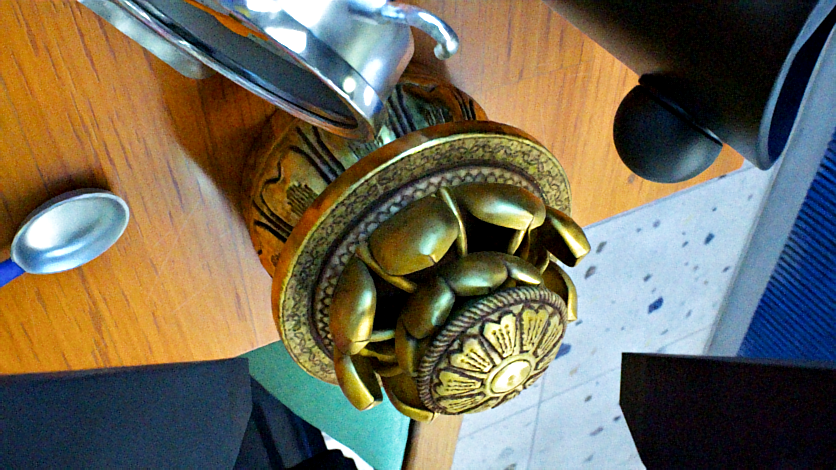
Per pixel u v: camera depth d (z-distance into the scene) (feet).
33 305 0.721
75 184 0.664
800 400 0.275
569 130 0.917
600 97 0.906
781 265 6.359
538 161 0.669
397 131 0.663
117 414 0.298
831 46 5.354
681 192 5.674
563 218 0.648
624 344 6.756
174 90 0.653
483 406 0.634
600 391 7.116
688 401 0.358
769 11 0.386
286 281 0.617
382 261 0.583
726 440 0.327
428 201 0.602
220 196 0.742
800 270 6.158
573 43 0.833
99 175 0.670
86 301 0.746
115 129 0.650
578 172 0.974
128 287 0.759
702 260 6.467
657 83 0.535
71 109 0.622
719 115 0.473
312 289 0.636
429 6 0.719
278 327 0.651
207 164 0.713
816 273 6.023
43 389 0.253
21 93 0.596
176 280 0.781
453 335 0.582
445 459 1.934
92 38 0.595
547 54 0.825
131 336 0.800
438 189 0.618
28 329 0.735
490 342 0.586
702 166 0.546
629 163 0.561
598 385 7.020
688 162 0.538
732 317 7.168
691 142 0.530
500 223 0.592
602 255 5.707
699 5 0.429
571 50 0.838
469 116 0.712
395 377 0.731
